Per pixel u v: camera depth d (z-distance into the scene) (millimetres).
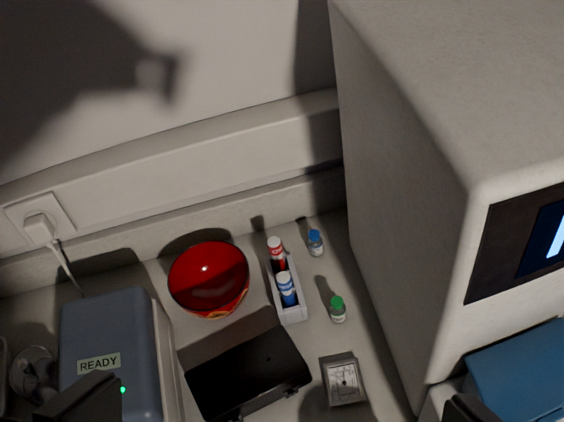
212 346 684
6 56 506
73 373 540
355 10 406
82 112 597
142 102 609
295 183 753
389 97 359
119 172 620
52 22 495
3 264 743
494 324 389
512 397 377
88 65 550
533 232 288
